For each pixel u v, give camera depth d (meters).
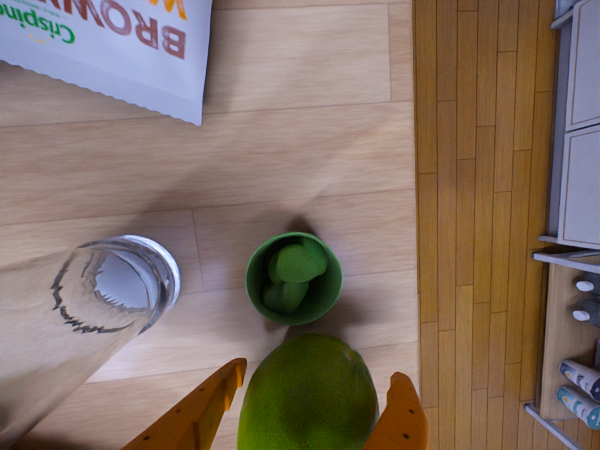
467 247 0.875
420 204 0.839
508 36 0.783
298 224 0.113
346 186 0.112
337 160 0.110
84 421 0.118
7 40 0.080
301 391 0.075
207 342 0.117
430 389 0.946
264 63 0.102
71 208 0.104
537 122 0.830
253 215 0.111
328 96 0.106
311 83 0.105
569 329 0.867
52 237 0.105
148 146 0.103
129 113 0.101
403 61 0.106
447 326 0.913
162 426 0.066
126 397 0.118
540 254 0.866
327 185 0.111
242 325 0.118
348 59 0.104
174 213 0.108
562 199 0.787
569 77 0.737
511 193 0.859
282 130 0.106
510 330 0.936
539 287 0.919
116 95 0.088
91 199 0.105
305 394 0.074
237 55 0.101
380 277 0.119
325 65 0.104
